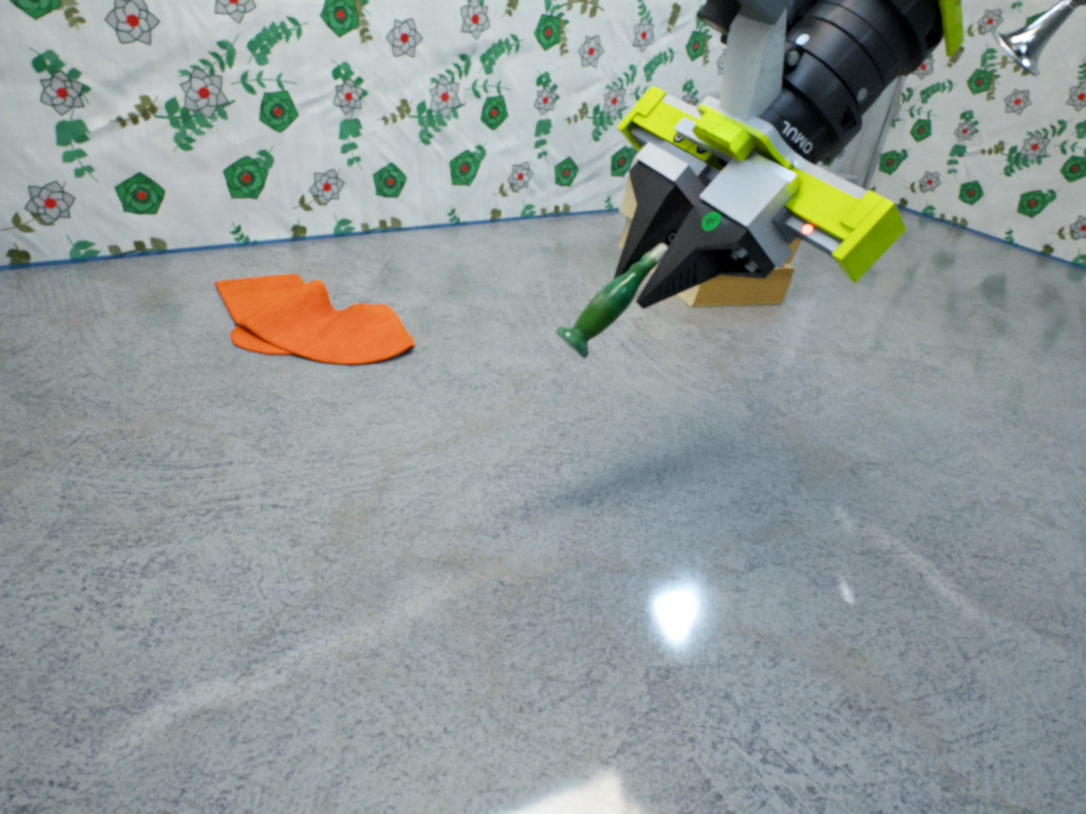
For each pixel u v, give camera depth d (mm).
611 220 933
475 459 443
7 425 415
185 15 582
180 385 474
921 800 282
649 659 327
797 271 846
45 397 444
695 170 383
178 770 257
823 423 537
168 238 656
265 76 639
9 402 434
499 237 818
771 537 413
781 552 403
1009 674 344
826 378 604
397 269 697
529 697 302
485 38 745
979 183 1110
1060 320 813
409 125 742
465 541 379
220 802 249
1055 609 389
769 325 690
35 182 575
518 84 794
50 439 409
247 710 280
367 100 704
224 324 556
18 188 570
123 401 450
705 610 357
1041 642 366
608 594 359
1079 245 1022
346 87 686
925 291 842
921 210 1190
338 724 280
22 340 499
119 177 609
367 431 455
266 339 534
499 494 417
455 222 831
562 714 297
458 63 741
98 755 257
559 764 277
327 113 687
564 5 781
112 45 562
